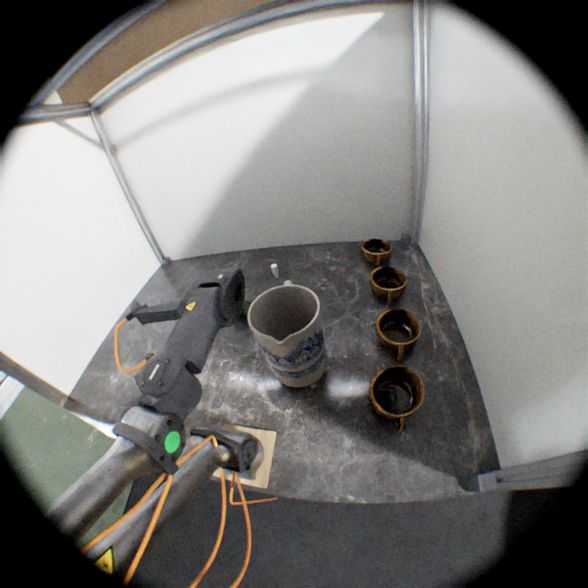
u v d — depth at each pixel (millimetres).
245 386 572
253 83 576
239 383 581
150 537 137
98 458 795
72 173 593
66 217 604
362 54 468
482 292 444
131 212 960
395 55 450
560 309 210
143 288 1065
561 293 207
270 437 447
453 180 514
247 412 515
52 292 568
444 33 304
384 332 615
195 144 753
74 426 720
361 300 736
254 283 902
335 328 670
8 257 403
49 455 556
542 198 221
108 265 845
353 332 647
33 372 470
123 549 109
